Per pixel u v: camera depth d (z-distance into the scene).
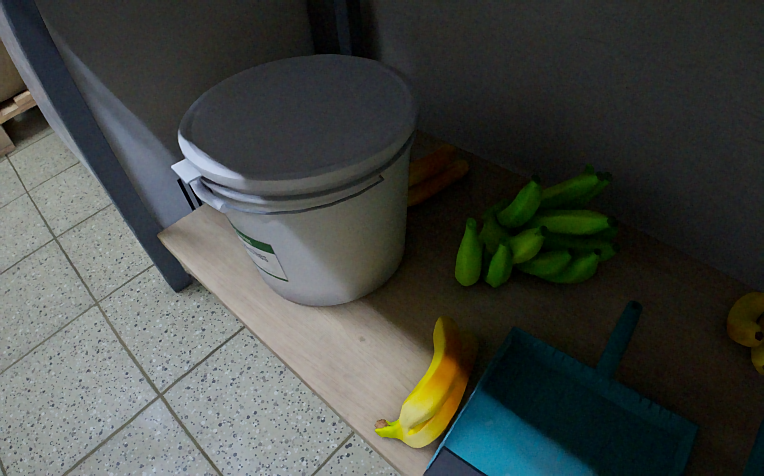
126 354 0.782
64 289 0.894
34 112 1.481
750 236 0.638
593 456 0.489
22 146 1.319
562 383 0.553
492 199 0.799
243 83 0.589
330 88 0.565
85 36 0.605
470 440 0.509
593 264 0.572
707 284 0.649
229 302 0.665
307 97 0.551
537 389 0.548
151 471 0.639
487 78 0.813
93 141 0.613
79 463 0.644
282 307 0.655
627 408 0.521
